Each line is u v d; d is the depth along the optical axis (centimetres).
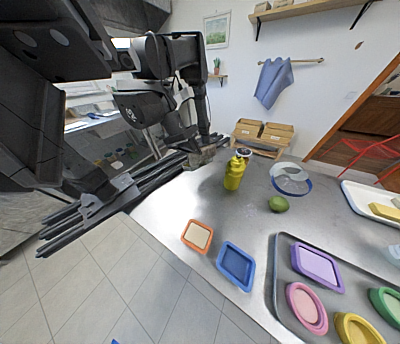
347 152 209.5
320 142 159.4
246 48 135.8
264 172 54.3
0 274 88.6
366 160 190.4
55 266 91.7
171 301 76.7
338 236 33.1
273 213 38.7
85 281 84.8
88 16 5.7
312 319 20.8
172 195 45.0
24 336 67.3
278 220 36.9
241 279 26.0
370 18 90.0
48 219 35.5
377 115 233.2
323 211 38.9
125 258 94.9
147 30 163.5
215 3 124.8
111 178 139.0
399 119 222.9
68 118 120.4
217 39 142.9
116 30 138.1
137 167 186.3
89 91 132.7
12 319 72.1
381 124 238.3
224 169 56.5
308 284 25.6
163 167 54.0
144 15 154.8
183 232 31.5
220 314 72.3
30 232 96.2
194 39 28.7
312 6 89.6
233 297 24.5
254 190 46.3
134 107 18.1
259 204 41.4
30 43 5.1
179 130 27.2
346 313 20.8
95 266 91.3
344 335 19.5
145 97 18.1
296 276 26.6
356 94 117.6
